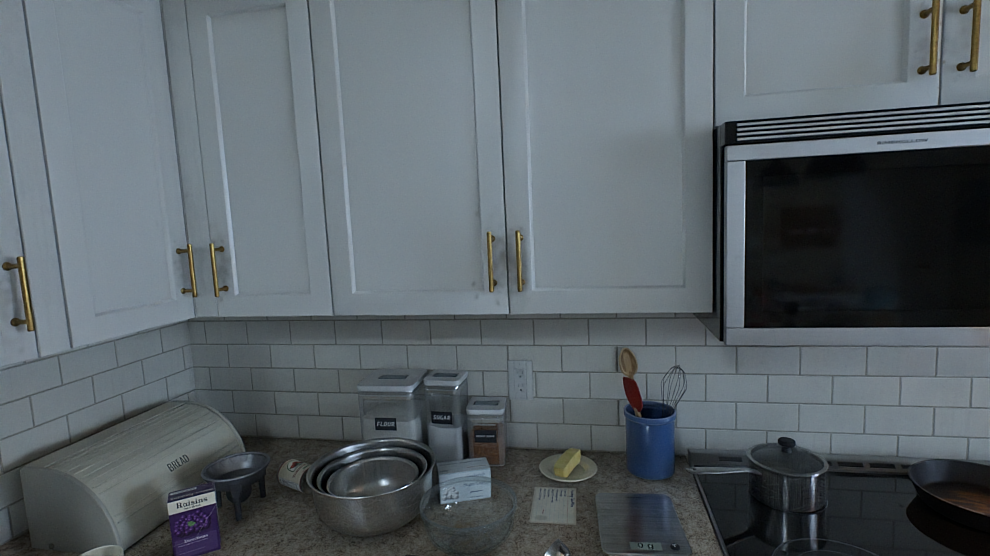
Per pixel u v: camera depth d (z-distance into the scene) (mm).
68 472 1094
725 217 943
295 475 1284
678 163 1027
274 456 1517
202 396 1687
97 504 1068
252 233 1232
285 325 1596
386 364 1544
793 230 931
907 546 991
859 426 1308
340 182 1164
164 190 1197
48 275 938
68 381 1285
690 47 991
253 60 1179
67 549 1098
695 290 1042
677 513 1138
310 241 1196
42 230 929
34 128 920
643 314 1380
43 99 937
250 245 1237
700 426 1385
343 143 1157
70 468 1107
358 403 1578
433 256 1150
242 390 1656
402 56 1110
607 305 1080
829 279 929
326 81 1142
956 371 1251
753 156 915
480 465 1244
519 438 1490
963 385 1251
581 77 1044
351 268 1186
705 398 1376
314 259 1199
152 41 1173
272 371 1624
